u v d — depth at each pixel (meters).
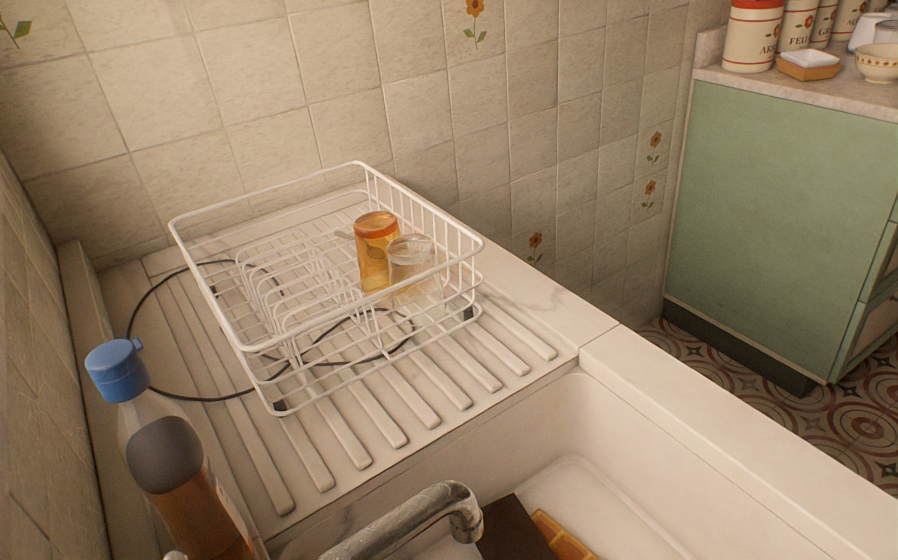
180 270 0.927
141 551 0.457
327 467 0.600
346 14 1.006
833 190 1.412
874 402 1.702
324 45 1.007
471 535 0.392
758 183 1.569
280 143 1.037
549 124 1.391
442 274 0.864
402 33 1.079
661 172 1.736
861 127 1.308
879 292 1.478
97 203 0.911
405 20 1.072
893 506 0.505
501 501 0.717
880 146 1.291
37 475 0.377
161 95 0.898
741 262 1.710
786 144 1.465
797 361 1.679
